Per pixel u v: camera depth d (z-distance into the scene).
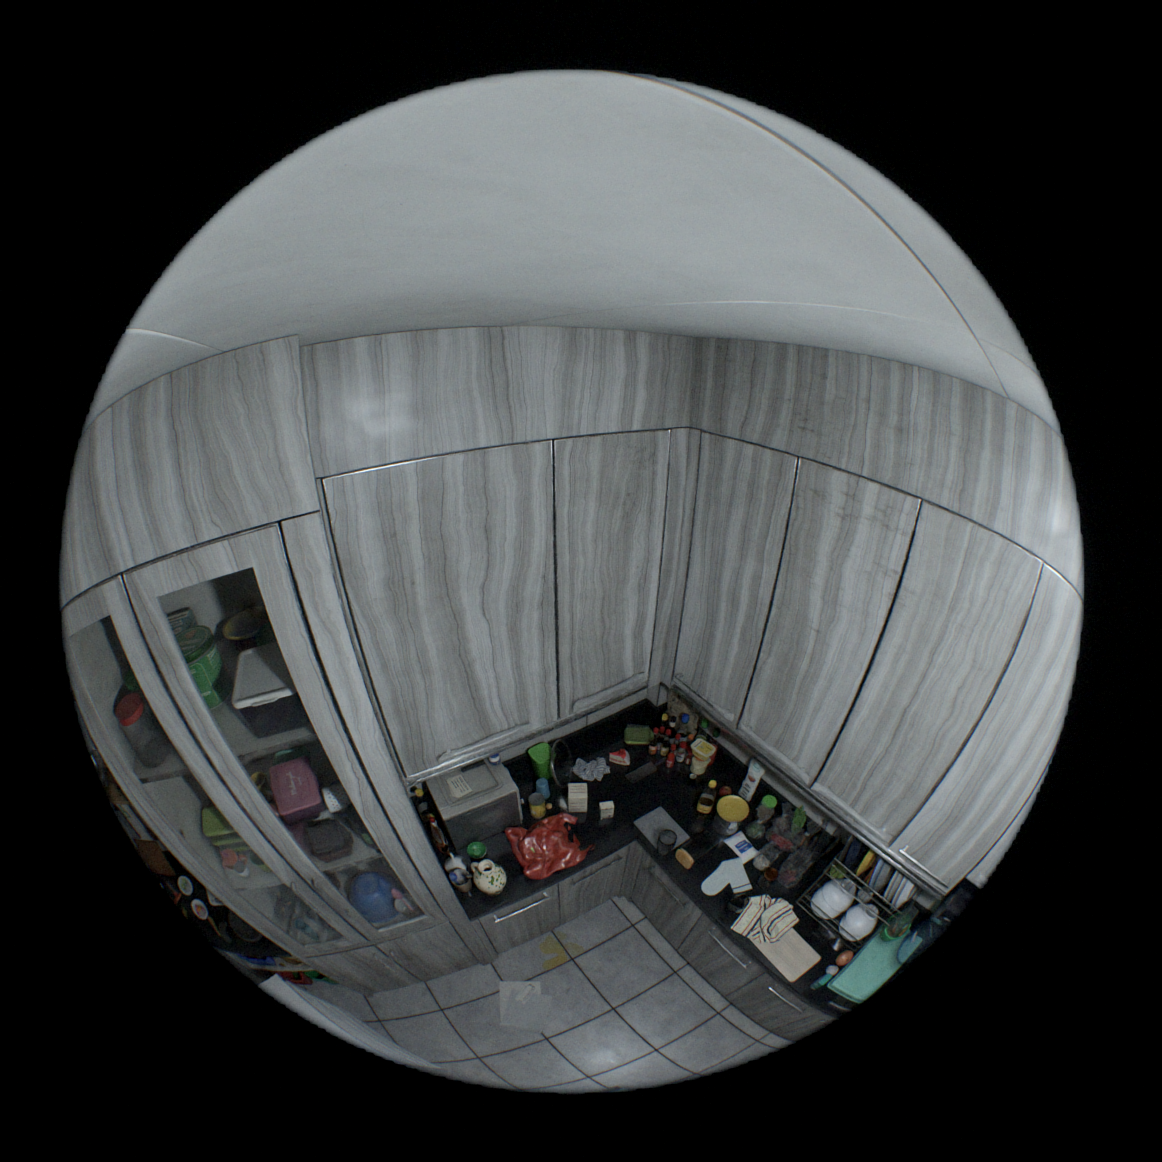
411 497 1.029
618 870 1.979
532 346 1.030
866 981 0.867
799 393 1.026
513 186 0.143
